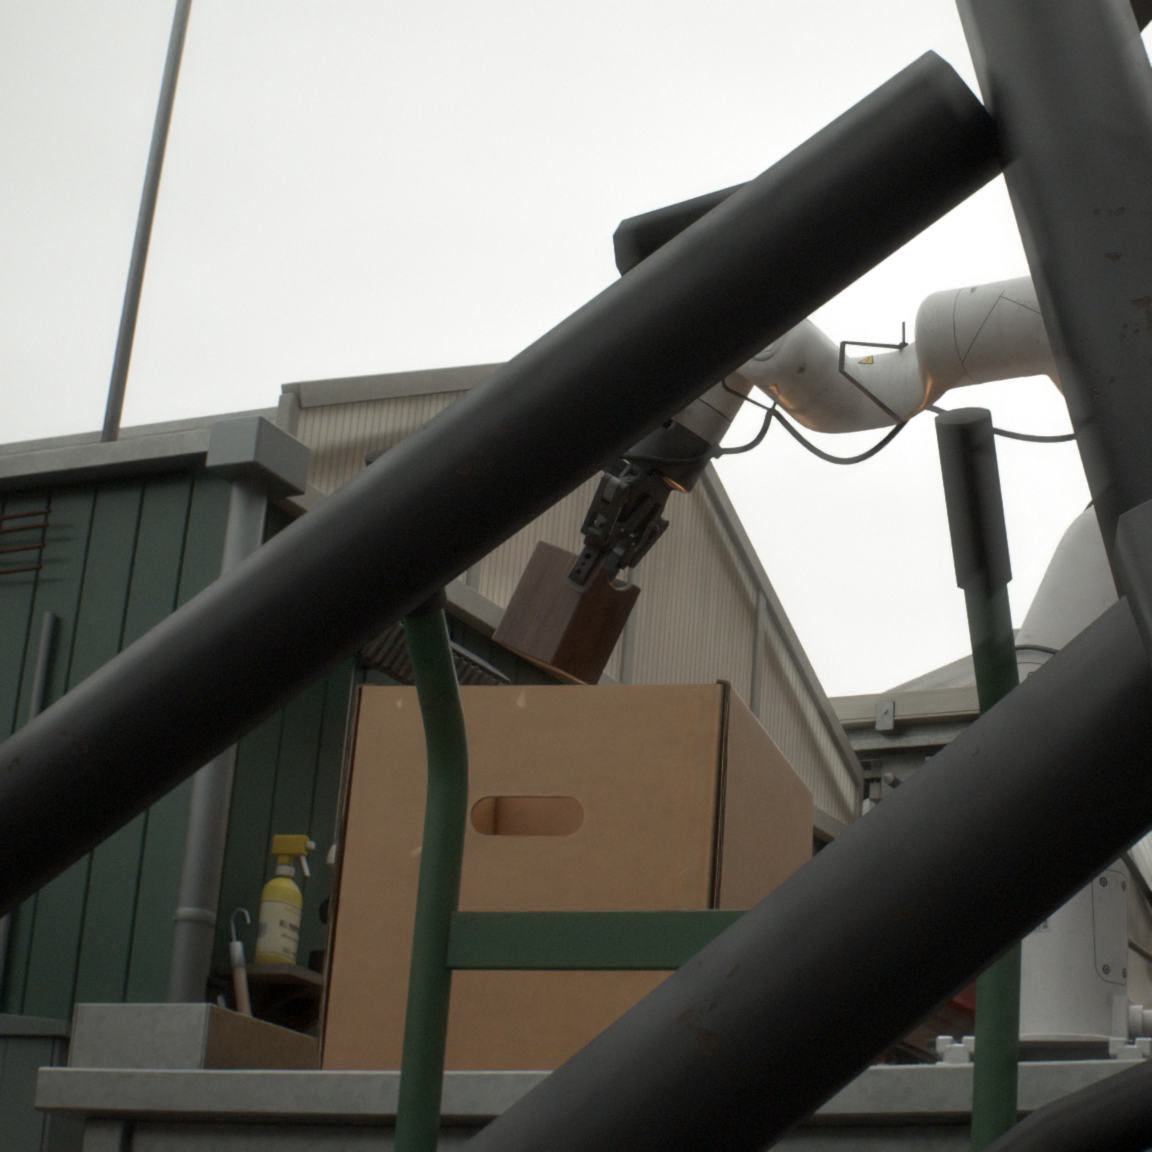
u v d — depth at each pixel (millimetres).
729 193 924
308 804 5194
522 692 2151
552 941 1521
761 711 7156
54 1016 4808
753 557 7180
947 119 545
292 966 4796
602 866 2080
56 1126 4229
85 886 4894
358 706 2177
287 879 4928
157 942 4781
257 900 4994
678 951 1498
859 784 7694
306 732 5219
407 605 555
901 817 458
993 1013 1428
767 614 7265
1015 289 2244
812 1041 448
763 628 7200
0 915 556
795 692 7381
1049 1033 1902
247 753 5025
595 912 1522
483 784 2126
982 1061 1420
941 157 547
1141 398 483
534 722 2139
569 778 2114
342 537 545
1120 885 1978
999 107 541
